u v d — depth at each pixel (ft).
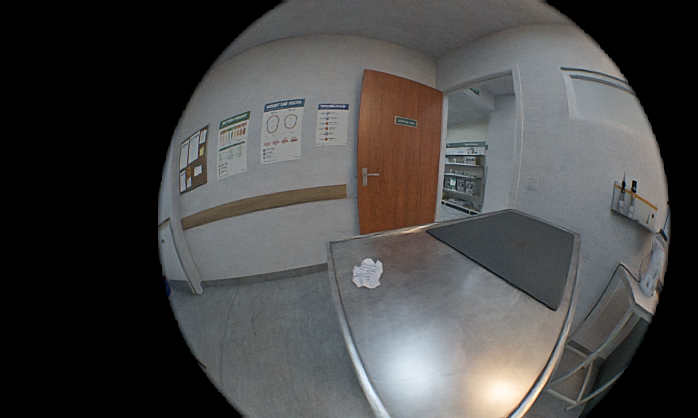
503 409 0.235
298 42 1.570
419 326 0.721
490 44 2.257
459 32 2.329
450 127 14.755
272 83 1.992
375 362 0.505
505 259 1.327
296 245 4.261
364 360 0.506
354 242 1.562
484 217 2.603
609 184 1.269
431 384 0.418
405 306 0.852
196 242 1.529
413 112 4.403
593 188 1.650
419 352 0.574
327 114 3.491
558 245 1.594
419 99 4.314
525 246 1.582
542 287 0.908
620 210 1.005
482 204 9.393
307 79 2.619
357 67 3.219
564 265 1.143
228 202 2.447
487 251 1.474
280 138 2.982
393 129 4.296
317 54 2.282
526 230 2.097
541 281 0.976
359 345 0.577
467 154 12.591
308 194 4.005
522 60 1.854
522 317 0.711
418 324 0.734
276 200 3.470
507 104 6.190
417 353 0.569
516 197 3.396
